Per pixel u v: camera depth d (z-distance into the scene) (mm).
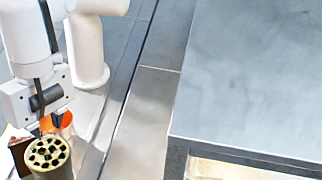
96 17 1045
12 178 935
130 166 915
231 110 448
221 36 536
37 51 675
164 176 485
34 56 676
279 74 494
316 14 587
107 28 1334
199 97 458
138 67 1137
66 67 758
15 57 674
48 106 757
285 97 468
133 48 1275
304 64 510
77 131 1040
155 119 1014
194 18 558
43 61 691
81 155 988
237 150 416
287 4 599
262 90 473
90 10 969
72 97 796
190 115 439
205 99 456
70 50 1074
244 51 518
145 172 907
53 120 809
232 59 506
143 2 1449
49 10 664
